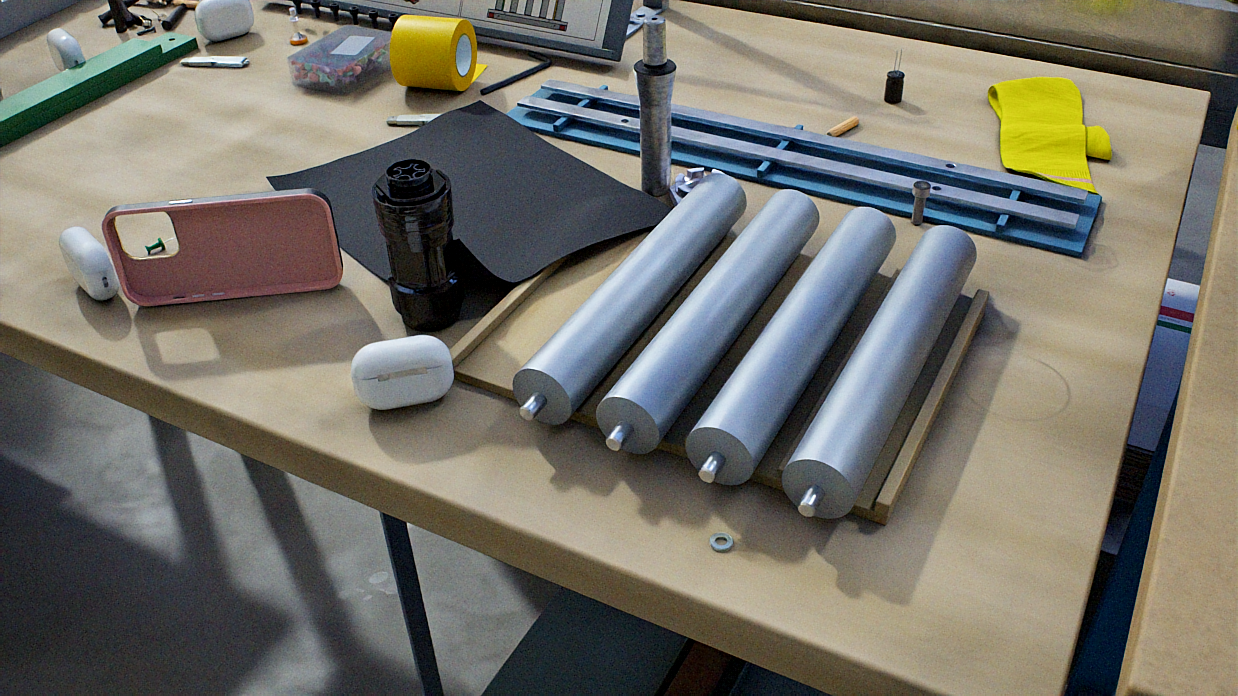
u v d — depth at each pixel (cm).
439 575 167.5
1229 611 47.5
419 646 97.9
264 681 152.8
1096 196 84.7
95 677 153.8
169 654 156.8
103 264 75.3
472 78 105.1
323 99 103.4
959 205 84.0
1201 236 237.4
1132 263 78.1
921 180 85.0
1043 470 61.9
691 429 63.0
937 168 86.6
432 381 66.3
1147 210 83.8
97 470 187.7
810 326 65.6
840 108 98.9
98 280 75.5
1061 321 72.9
